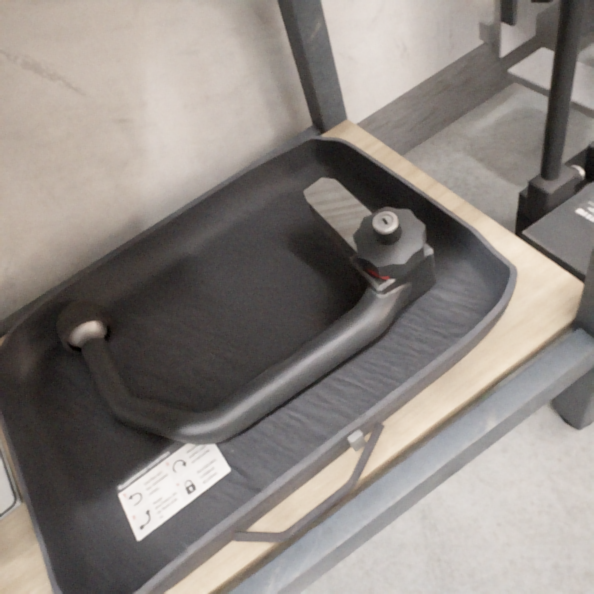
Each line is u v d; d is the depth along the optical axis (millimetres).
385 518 463
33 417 591
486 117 986
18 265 725
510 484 619
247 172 676
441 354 463
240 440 514
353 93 840
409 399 483
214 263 661
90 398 590
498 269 514
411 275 509
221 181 812
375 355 529
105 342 594
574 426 626
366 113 878
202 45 673
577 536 572
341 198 574
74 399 595
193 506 488
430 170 945
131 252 653
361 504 456
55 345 648
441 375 495
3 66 577
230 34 683
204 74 697
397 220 462
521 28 795
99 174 706
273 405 500
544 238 627
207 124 743
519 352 496
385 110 896
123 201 748
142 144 711
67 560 469
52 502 512
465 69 933
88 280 643
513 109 979
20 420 575
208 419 497
